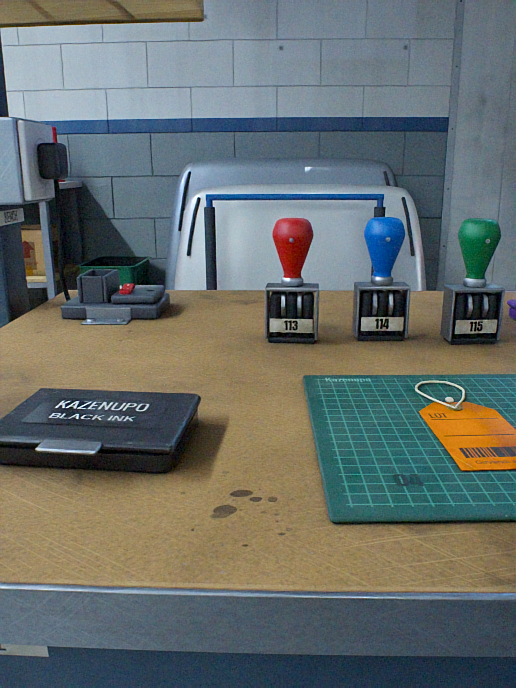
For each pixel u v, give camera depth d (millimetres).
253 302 735
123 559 253
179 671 271
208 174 2998
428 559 252
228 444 359
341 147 3067
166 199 3176
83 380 469
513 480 307
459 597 230
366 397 421
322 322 640
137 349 548
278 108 3023
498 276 3228
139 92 3025
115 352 539
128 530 274
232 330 610
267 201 2630
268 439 366
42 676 276
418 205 3136
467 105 2983
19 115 3077
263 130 3057
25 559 253
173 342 569
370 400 415
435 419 381
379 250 540
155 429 334
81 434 327
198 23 2921
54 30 2952
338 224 2633
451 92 2967
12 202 644
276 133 3059
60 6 584
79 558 254
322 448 345
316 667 268
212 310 696
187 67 2982
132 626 239
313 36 2919
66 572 245
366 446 347
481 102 2976
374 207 2495
